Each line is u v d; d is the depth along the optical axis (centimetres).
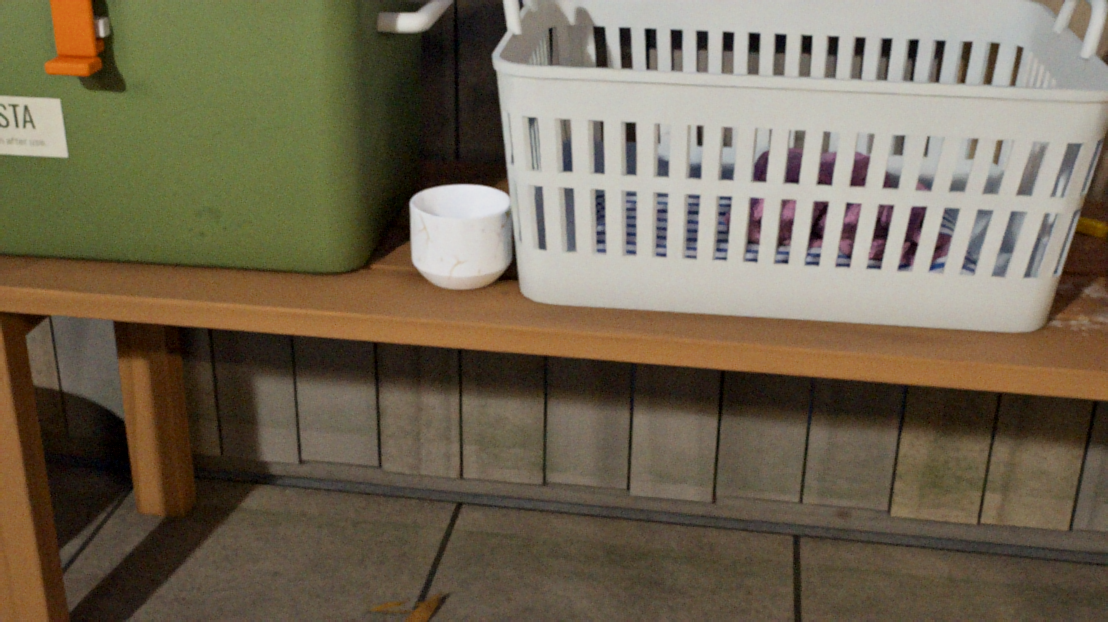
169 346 154.1
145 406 156.6
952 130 100.8
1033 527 156.4
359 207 115.2
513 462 163.4
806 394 154.1
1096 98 98.4
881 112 100.8
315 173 112.6
